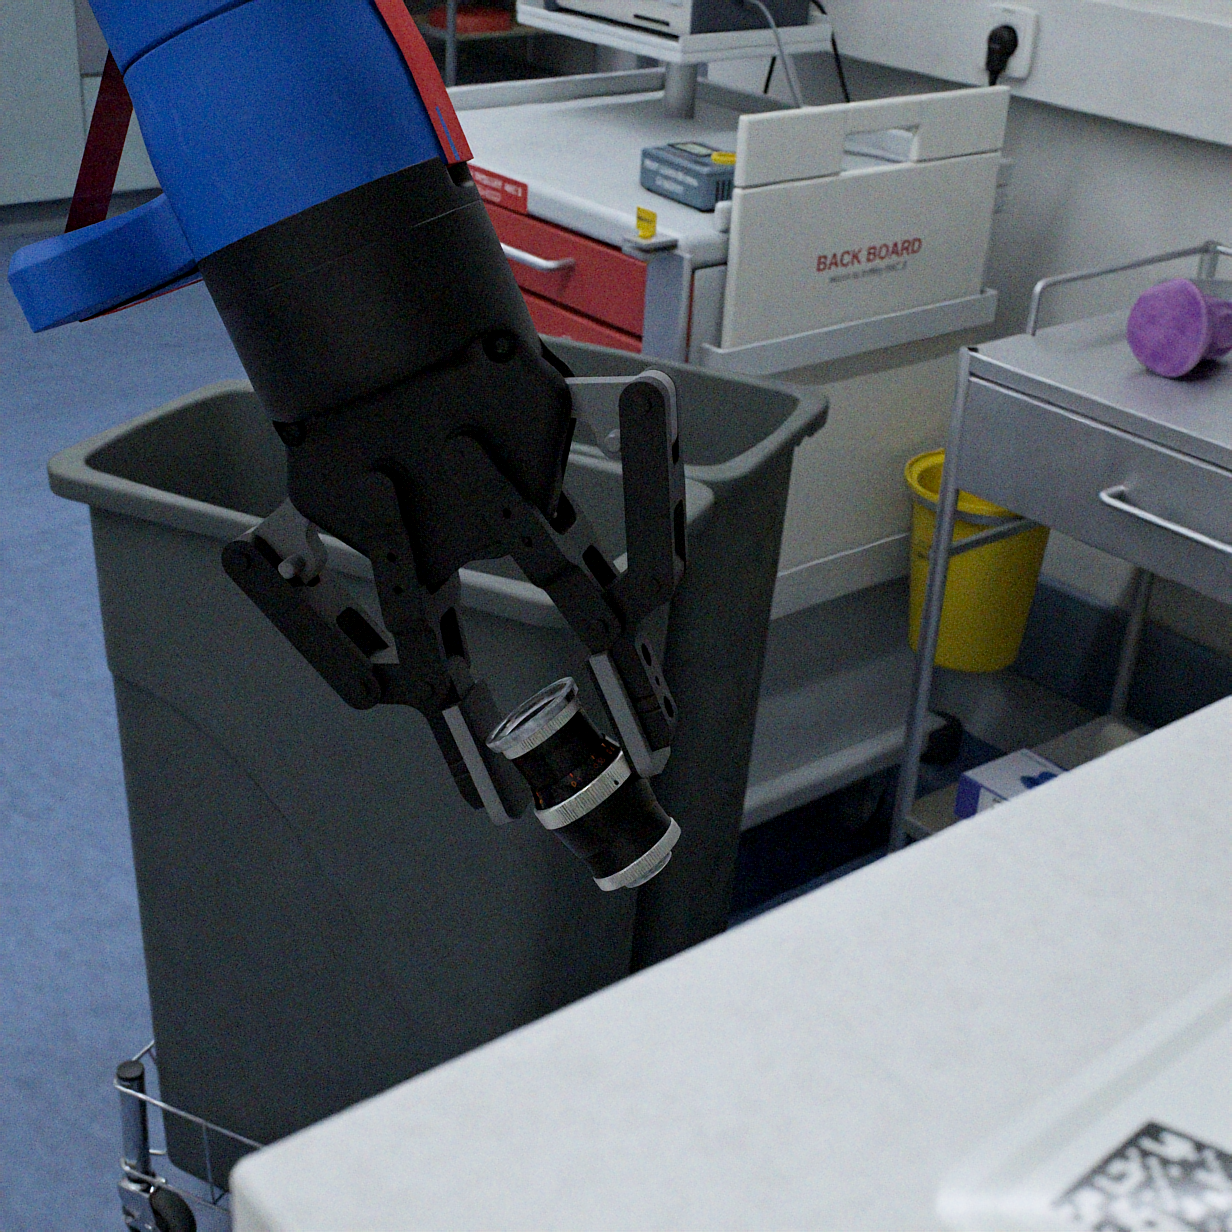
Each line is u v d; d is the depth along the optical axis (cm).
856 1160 18.1
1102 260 239.1
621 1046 19.4
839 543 229.2
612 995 20.2
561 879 149.9
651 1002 20.1
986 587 221.9
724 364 202.6
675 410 48.1
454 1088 18.7
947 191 216.9
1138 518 176.5
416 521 49.0
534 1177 17.6
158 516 146.8
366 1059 165.0
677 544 49.7
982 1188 16.8
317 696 148.8
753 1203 17.5
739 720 181.9
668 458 47.1
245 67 43.7
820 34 240.9
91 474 149.6
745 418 180.8
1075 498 186.5
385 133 44.8
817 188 202.8
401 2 47.3
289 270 44.8
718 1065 19.2
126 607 155.2
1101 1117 17.6
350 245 44.6
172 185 45.8
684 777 174.6
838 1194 17.7
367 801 151.2
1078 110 229.2
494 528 48.0
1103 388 184.8
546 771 49.9
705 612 166.1
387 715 146.4
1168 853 23.4
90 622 317.1
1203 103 215.5
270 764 154.3
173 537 149.1
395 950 156.9
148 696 159.3
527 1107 18.5
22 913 242.1
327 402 46.0
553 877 148.9
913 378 226.2
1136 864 23.1
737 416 181.1
